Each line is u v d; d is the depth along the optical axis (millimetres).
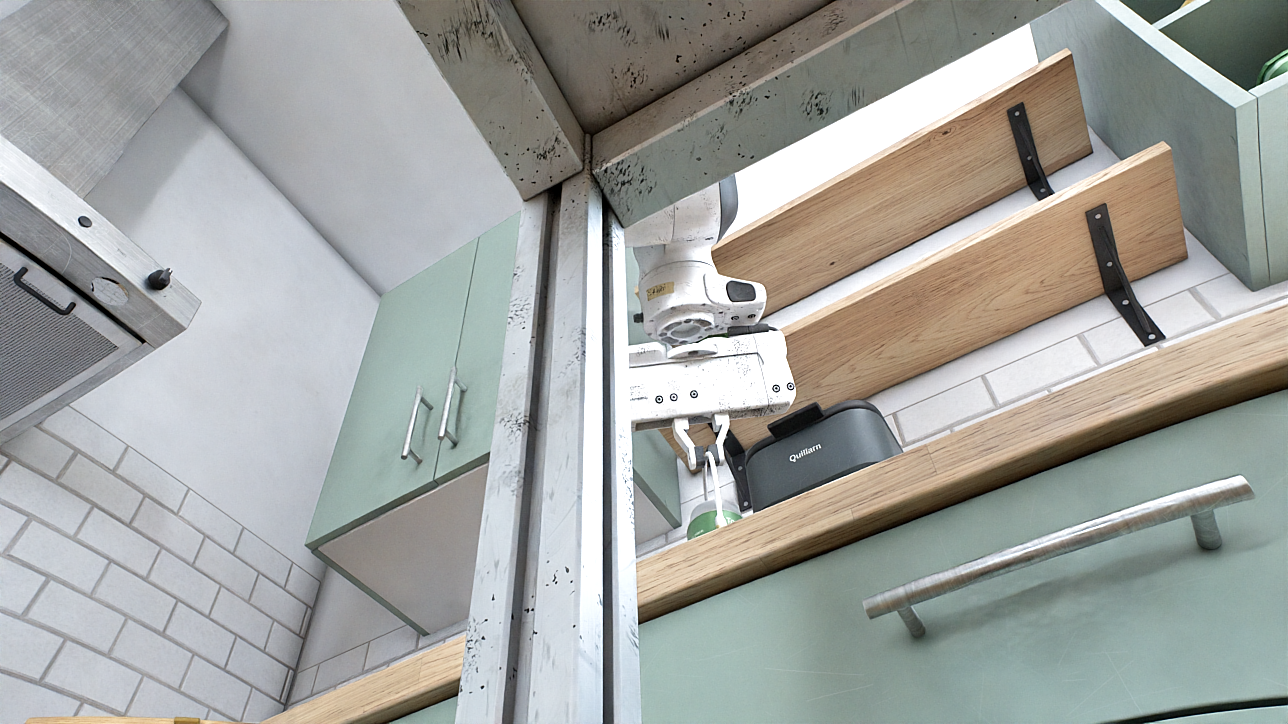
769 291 1697
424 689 704
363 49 2234
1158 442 510
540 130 391
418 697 709
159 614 1651
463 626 1666
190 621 1701
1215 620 442
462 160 2443
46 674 1457
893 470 578
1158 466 502
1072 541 458
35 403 1438
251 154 2420
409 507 1457
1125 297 1294
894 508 564
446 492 1435
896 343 1379
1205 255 1278
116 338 1352
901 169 1529
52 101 1605
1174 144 1224
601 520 268
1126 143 1410
